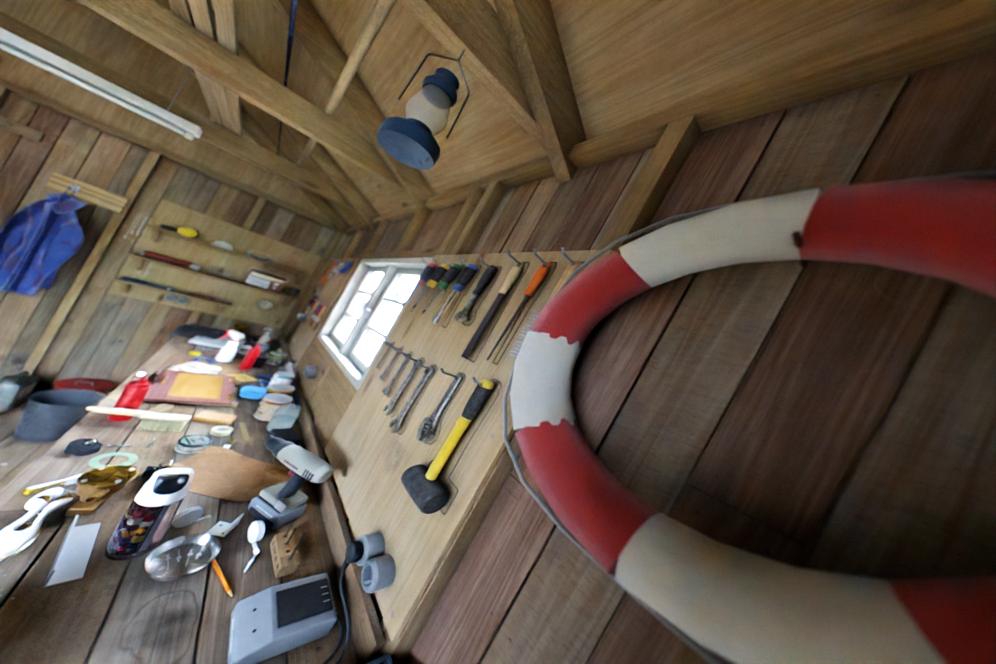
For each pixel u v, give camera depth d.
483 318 0.702
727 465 0.353
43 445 1.642
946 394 0.271
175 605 0.535
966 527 0.240
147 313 2.241
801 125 0.448
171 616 0.518
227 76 0.969
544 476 0.356
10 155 1.730
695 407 0.399
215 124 1.548
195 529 0.688
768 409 0.348
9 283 1.774
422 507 0.511
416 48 0.879
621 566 0.272
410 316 0.986
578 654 0.380
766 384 0.358
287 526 0.774
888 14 0.394
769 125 0.479
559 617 0.410
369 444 0.836
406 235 1.413
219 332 2.338
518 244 0.834
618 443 0.447
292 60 1.316
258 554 0.676
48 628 0.458
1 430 1.654
